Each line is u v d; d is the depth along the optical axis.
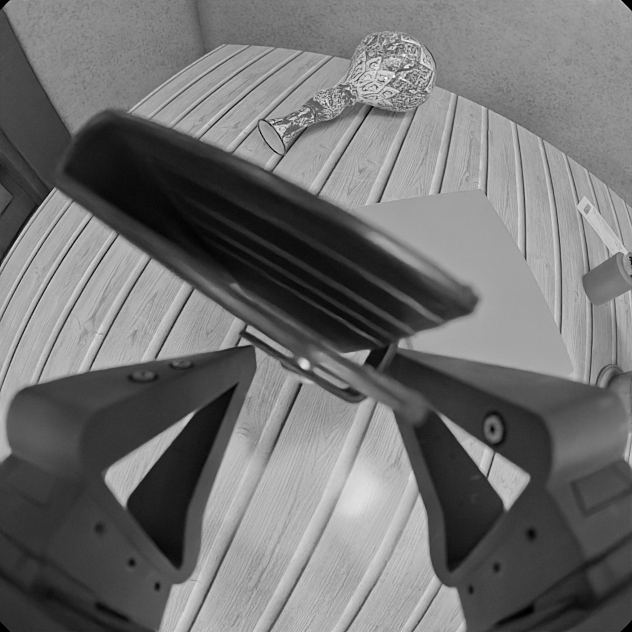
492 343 0.231
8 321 0.224
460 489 0.056
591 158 0.417
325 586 0.169
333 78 0.380
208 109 0.340
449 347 0.228
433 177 0.307
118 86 0.398
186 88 0.365
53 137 0.319
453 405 0.052
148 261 0.254
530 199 0.312
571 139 0.414
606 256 0.295
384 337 0.064
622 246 0.308
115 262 0.252
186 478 0.059
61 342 0.222
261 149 0.309
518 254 0.266
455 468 0.061
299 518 0.189
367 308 0.053
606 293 0.238
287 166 0.300
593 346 0.246
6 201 0.336
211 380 0.068
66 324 0.228
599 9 0.145
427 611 0.158
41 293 0.237
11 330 0.221
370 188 0.294
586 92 0.305
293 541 0.182
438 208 0.277
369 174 0.301
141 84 0.448
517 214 0.299
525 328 0.237
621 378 0.205
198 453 0.066
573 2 0.168
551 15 0.218
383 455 0.208
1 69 0.154
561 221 0.305
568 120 0.383
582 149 0.415
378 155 0.314
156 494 0.055
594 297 0.256
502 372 0.051
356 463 0.205
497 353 0.228
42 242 0.259
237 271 0.093
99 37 0.282
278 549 0.179
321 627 0.153
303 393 0.222
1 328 0.220
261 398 0.219
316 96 0.273
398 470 0.204
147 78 0.452
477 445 0.211
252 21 0.452
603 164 0.406
